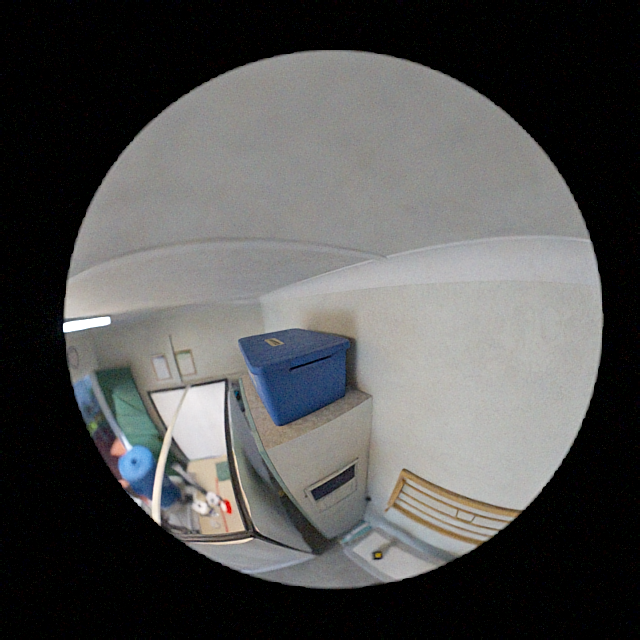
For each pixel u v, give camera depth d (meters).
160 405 0.840
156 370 1.153
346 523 0.687
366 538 0.374
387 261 0.408
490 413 0.233
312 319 0.899
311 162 0.078
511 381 0.199
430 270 0.346
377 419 0.579
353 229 0.212
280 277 0.595
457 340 0.321
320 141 0.058
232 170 0.066
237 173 0.071
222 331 1.753
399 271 0.417
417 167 0.076
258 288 0.873
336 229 0.210
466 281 0.285
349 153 0.070
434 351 0.376
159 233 0.093
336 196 0.127
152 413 1.007
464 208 0.117
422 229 0.200
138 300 0.341
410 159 0.069
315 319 0.871
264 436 0.386
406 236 0.236
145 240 0.087
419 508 0.352
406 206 0.140
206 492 0.506
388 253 0.354
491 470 0.173
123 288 0.165
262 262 0.340
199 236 0.142
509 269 0.189
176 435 0.888
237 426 0.854
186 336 1.454
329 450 0.473
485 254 0.217
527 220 0.077
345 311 0.659
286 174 0.087
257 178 0.083
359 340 0.615
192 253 0.183
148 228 0.074
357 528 0.445
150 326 1.124
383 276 0.469
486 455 0.208
